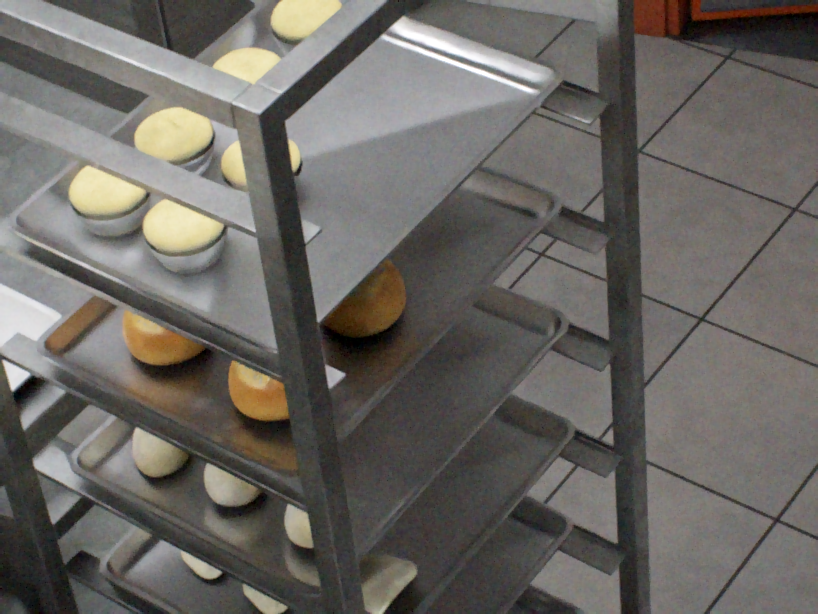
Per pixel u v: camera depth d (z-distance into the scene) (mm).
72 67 3633
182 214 1808
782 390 3331
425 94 1968
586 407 3344
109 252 1852
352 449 2076
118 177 1687
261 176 1528
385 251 1788
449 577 2120
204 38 3597
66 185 1901
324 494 1743
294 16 1995
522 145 3810
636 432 2219
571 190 3712
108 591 2181
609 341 2146
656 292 3512
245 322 1774
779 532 3131
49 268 1840
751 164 3717
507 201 2077
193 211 1810
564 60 3973
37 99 2526
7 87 2549
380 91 1977
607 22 1882
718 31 3987
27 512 2110
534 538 2371
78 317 1998
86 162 1702
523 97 1951
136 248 1852
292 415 1698
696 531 3146
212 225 1802
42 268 1847
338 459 1740
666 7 3958
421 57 2008
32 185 2414
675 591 3072
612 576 3101
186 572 2184
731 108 3830
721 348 3408
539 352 2116
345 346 1961
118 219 1841
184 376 1952
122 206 1836
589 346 2152
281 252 1571
